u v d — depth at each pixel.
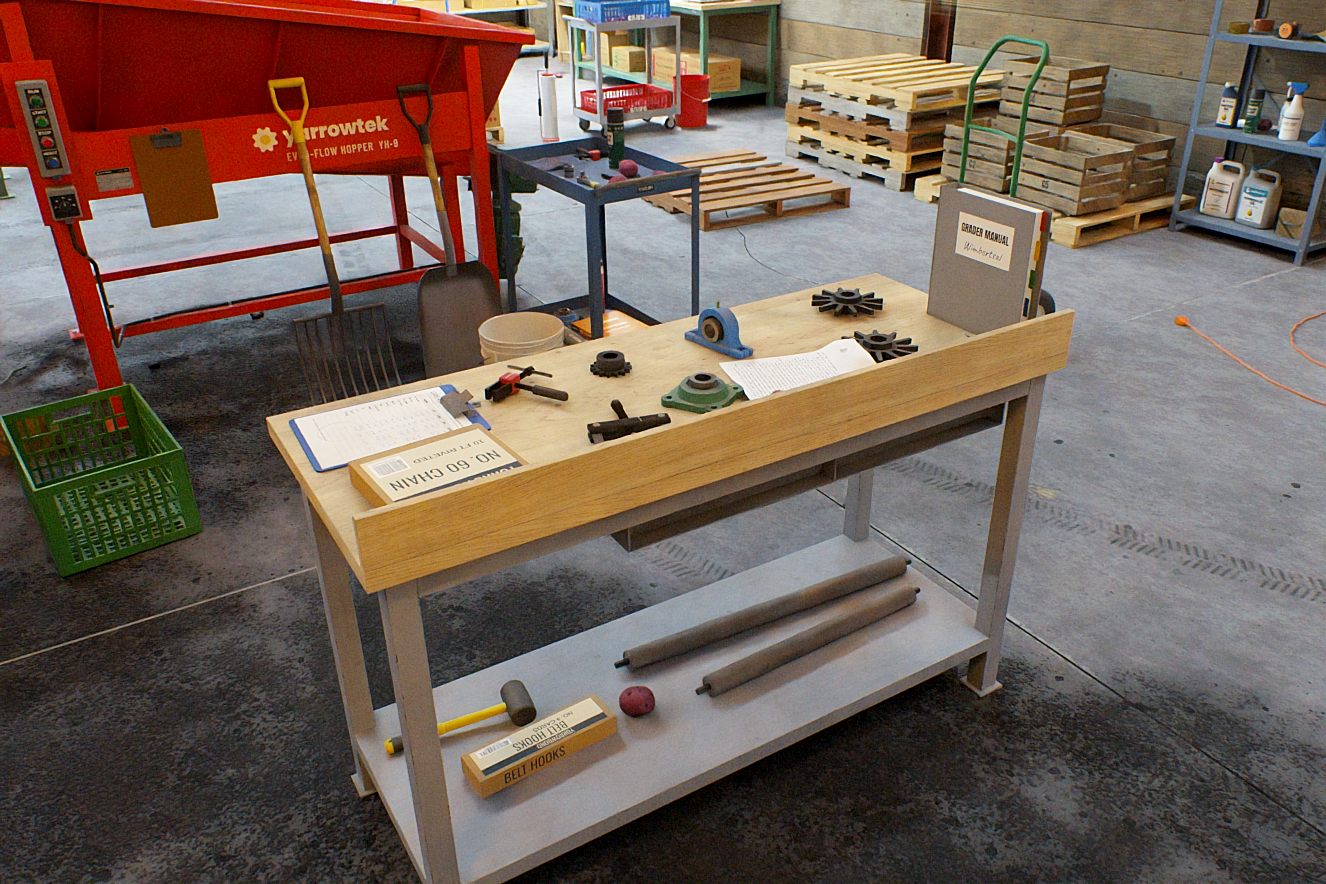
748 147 7.956
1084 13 6.542
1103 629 2.838
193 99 3.965
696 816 2.290
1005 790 2.344
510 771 2.135
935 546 3.199
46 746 2.502
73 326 4.892
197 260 4.929
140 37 3.627
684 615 2.638
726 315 2.218
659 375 2.147
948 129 6.413
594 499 1.716
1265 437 3.786
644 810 2.122
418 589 1.631
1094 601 2.948
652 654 2.450
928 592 2.710
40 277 5.513
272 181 7.232
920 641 2.537
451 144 4.211
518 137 8.369
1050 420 3.925
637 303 5.063
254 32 3.761
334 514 1.690
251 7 3.644
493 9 11.611
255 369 4.432
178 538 3.270
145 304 5.137
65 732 2.543
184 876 2.169
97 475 3.054
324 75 4.060
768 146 7.977
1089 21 6.574
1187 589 2.991
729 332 2.214
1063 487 3.496
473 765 2.138
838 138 7.147
